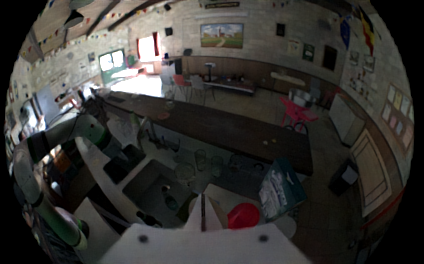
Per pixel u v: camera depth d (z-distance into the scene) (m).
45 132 0.213
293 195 0.328
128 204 0.558
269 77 4.147
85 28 2.523
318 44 2.511
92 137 0.430
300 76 3.515
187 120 0.894
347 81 2.190
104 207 1.168
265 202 0.522
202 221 0.205
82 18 0.525
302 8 2.020
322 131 2.456
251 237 0.059
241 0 2.826
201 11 3.646
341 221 0.782
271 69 3.942
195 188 0.678
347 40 1.409
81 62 3.837
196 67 5.312
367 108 1.276
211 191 0.662
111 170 0.823
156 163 0.875
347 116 1.865
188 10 3.778
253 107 3.311
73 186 1.254
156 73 6.579
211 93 4.057
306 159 0.581
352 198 0.968
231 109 3.211
